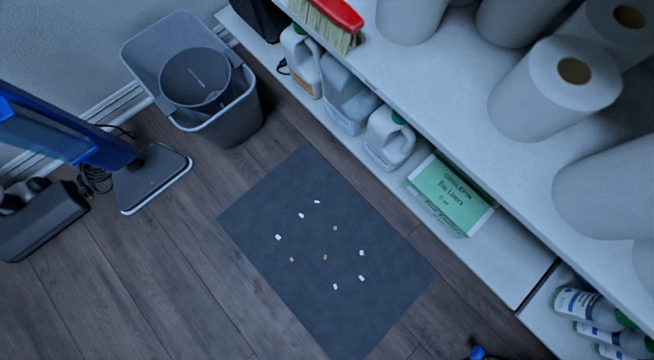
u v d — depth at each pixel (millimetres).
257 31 879
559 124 344
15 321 794
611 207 300
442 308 804
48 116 598
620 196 287
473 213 651
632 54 340
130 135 887
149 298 813
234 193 909
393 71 442
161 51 871
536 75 324
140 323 793
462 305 807
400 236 862
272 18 816
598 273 350
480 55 451
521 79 339
